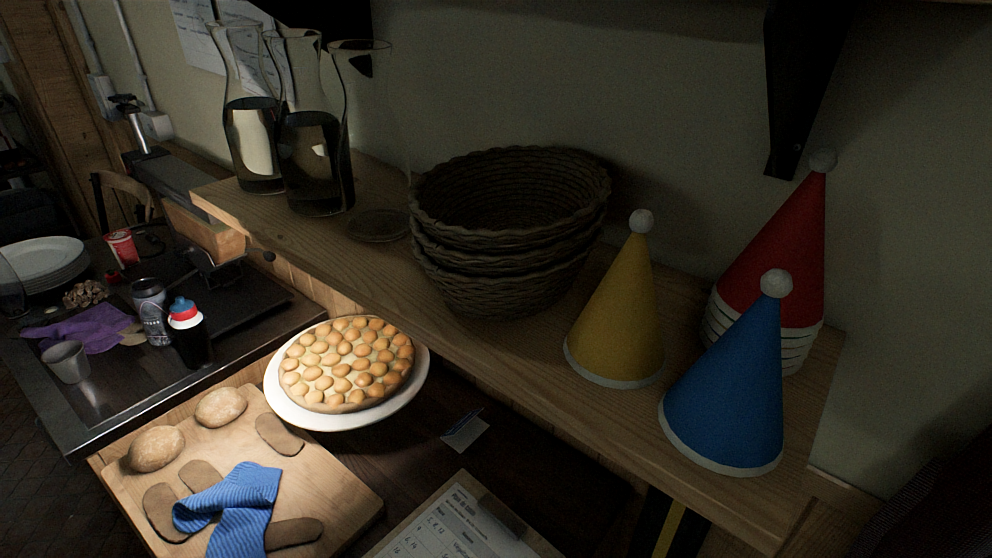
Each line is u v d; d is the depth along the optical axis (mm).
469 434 954
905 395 543
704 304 588
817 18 373
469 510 823
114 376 1133
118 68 1609
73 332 1199
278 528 764
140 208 1718
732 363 379
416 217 491
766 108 512
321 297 1360
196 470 845
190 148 1511
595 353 471
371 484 862
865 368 558
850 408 587
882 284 513
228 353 1207
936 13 408
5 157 2865
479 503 823
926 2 409
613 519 840
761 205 555
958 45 408
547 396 461
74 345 1123
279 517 786
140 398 1081
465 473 881
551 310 570
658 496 718
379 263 642
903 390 542
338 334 1006
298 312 1347
